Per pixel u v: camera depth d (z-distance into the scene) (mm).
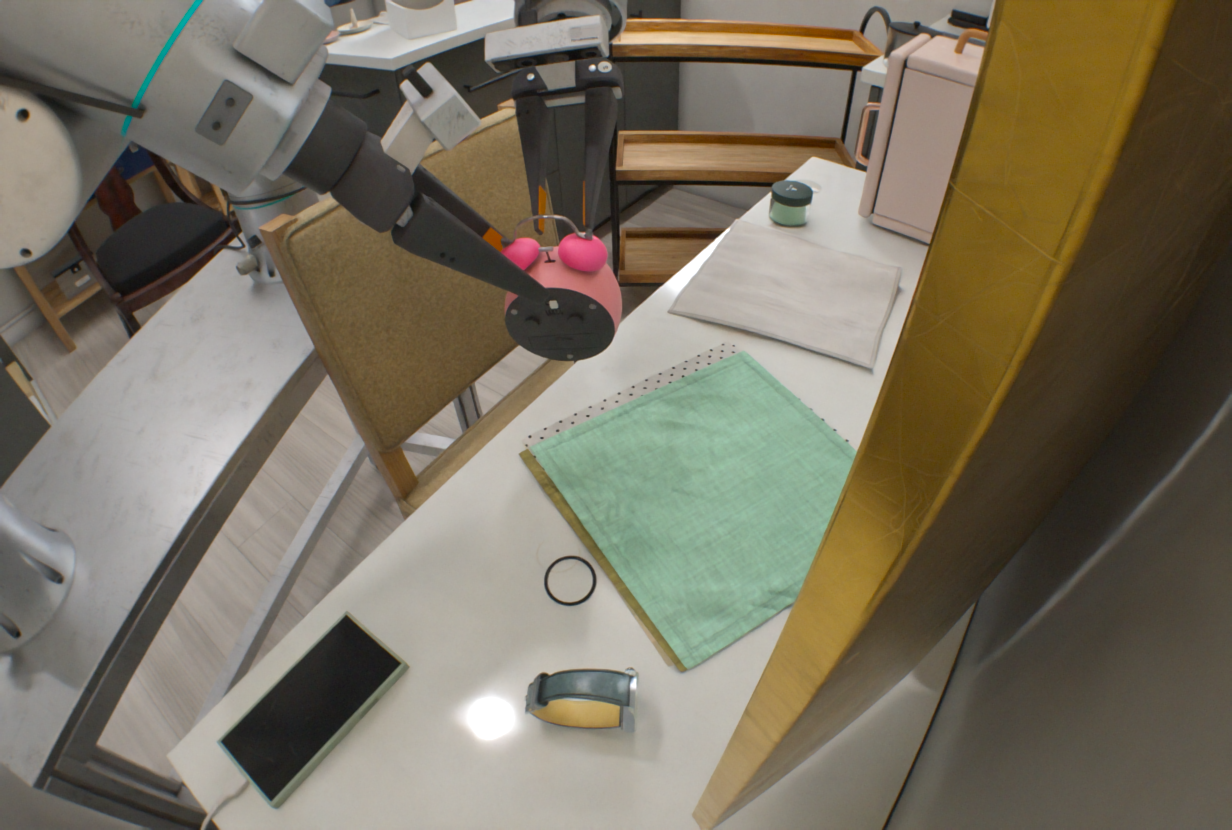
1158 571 198
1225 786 104
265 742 401
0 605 439
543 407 645
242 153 271
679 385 658
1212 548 164
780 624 481
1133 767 149
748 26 1525
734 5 1889
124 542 551
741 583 502
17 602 454
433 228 343
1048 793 193
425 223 339
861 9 1670
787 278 787
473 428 1011
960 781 294
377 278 729
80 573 522
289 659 458
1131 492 261
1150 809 128
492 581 511
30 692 430
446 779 400
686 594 497
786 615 486
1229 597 142
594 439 609
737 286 782
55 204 239
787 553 520
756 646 469
